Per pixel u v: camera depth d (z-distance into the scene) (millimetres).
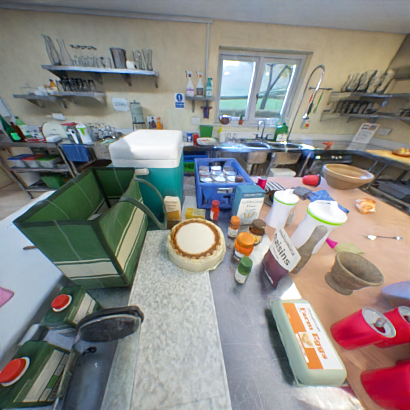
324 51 1915
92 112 2176
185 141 2169
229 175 924
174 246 528
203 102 2176
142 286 465
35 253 608
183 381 310
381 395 281
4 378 225
